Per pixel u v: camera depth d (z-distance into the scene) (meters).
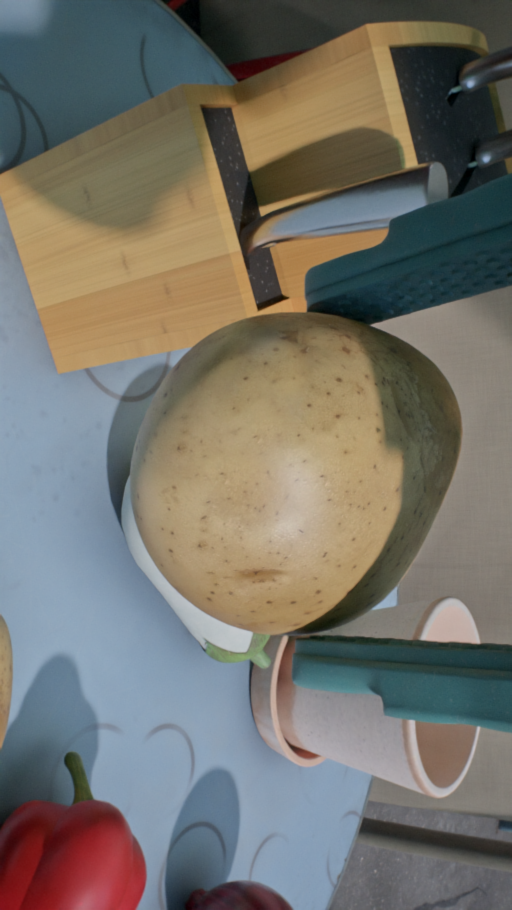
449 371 1.335
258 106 0.340
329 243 0.346
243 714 0.546
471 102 0.344
